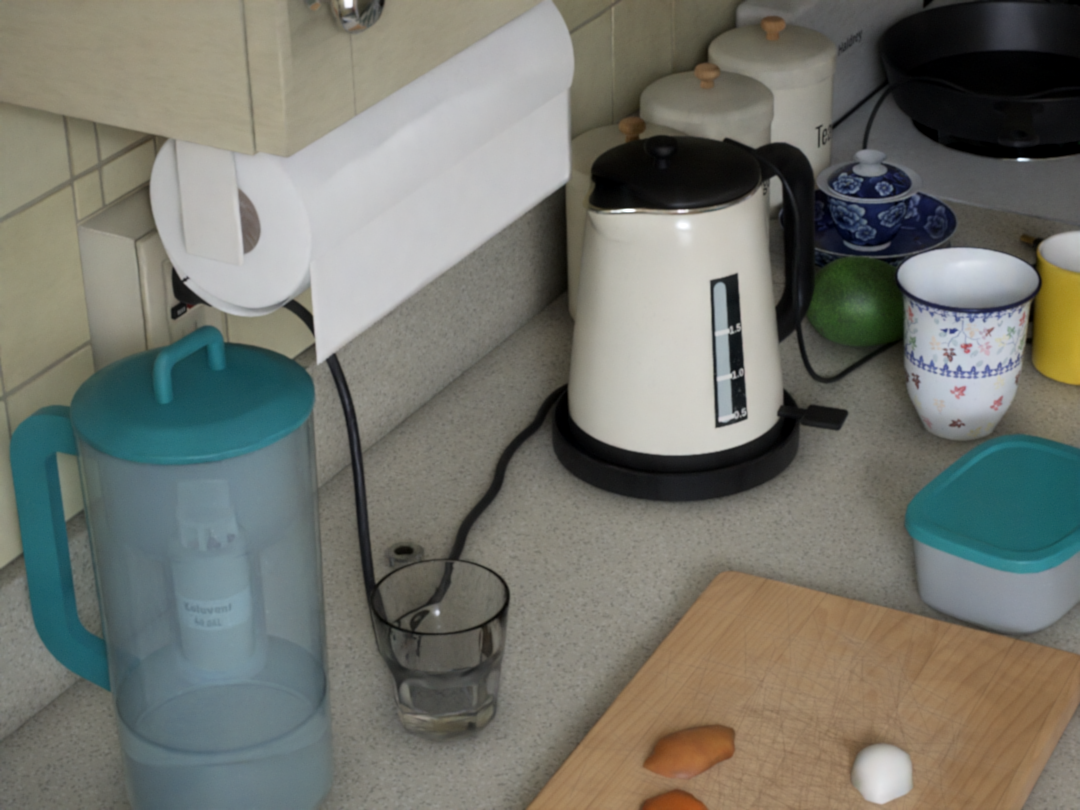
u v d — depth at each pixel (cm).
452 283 192.8
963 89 227.4
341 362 181.4
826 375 195.7
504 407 192.6
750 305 176.9
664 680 156.6
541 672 161.6
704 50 225.9
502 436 188.7
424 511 179.5
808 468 183.3
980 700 153.9
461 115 142.4
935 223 216.8
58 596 150.2
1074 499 166.2
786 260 188.8
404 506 180.1
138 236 153.4
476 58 144.3
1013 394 184.8
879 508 178.2
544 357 199.6
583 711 157.8
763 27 217.6
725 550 173.8
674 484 178.7
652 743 151.0
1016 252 214.1
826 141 220.4
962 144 233.8
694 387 177.0
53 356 154.8
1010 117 220.6
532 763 153.2
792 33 219.7
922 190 225.5
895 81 233.4
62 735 157.0
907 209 212.4
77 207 153.8
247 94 117.6
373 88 123.2
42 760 154.8
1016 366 183.3
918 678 156.1
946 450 185.0
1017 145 213.1
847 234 212.5
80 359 157.1
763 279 177.8
